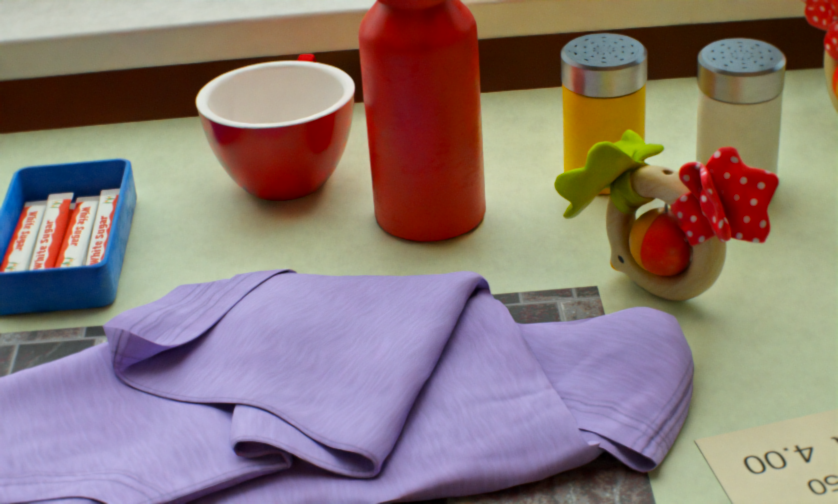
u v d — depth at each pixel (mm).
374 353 709
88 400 718
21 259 821
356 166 917
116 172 890
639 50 839
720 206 703
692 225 730
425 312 724
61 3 1022
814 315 752
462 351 718
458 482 647
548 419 667
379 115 802
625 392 682
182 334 747
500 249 825
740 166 718
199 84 1127
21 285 789
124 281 823
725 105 820
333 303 748
